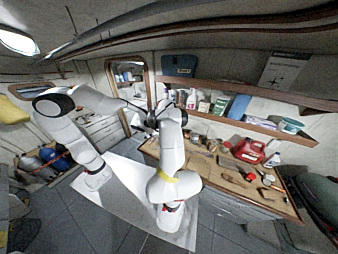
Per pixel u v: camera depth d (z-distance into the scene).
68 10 0.233
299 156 0.739
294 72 0.448
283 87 0.511
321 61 0.423
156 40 0.584
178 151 0.306
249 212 0.717
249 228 0.953
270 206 0.537
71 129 0.391
